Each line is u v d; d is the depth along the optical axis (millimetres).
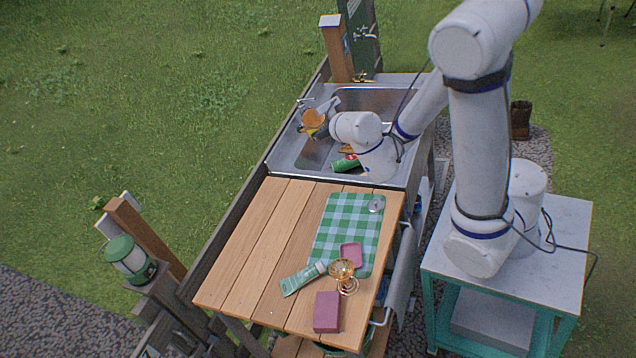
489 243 1012
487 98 750
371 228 1422
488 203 942
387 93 2034
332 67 2266
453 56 703
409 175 1560
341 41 2127
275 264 1417
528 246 1238
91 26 3958
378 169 1210
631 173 2324
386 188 1563
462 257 1096
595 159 2454
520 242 1228
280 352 1853
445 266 1305
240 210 1783
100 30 3885
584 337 1793
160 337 1434
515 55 3377
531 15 720
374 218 1450
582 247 1240
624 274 1941
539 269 1224
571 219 1315
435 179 2402
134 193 2697
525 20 709
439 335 1734
